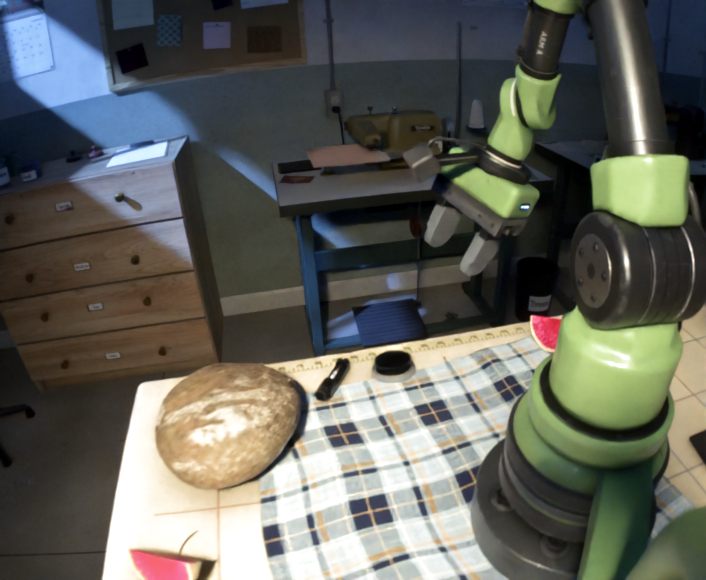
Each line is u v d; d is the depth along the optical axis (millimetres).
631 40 251
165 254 1723
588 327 304
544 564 350
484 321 2156
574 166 1940
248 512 466
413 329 2049
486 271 2617
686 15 2063
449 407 585
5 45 1577
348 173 1836
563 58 2102
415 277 2545
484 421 561
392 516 457
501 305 2124
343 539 436
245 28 1788
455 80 2078
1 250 1578
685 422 523
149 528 446
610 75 265
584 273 301
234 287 2379
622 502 287
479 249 494
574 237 312
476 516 417
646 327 281
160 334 1882
